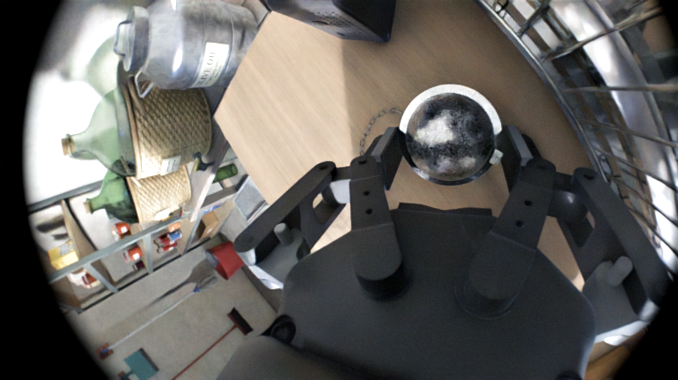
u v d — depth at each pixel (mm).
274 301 2026
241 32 460
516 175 84
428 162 107
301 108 186
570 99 74
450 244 55
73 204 645
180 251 1683
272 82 194
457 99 102
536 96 112
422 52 136
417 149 109
